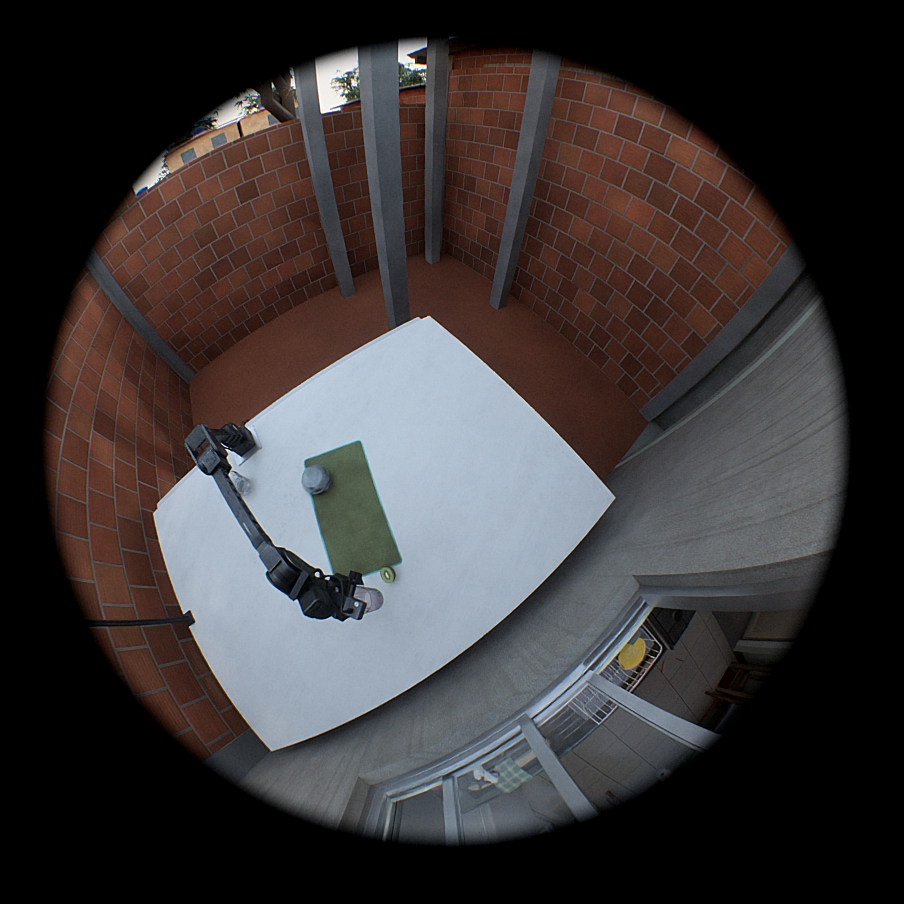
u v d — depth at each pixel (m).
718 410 0.866
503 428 1.111
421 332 1.322
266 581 0.807
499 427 1.112
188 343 1.962
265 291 2.263
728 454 0.578
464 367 1.235
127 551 0.653
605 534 1.043
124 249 0.753
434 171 1.932
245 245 1.706
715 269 0.963
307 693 0.635
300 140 1.155
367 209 2.227
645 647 0.712
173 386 1.831
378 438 1.071
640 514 0.899
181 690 0.451
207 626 0.680
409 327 1.336
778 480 0.292
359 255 2.691
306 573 0.475
